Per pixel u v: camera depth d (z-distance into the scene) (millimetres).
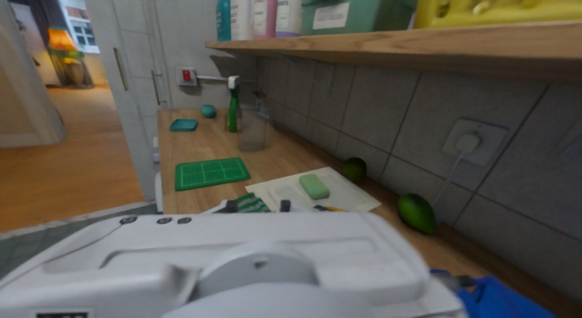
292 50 357
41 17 4204
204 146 648
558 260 319
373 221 142
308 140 837
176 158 553
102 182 1715
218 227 118
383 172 562
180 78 925
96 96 4186
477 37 151
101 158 2055
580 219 295
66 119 2862
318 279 89
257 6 519
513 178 347
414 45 188
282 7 424
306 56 482
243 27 636
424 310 88
